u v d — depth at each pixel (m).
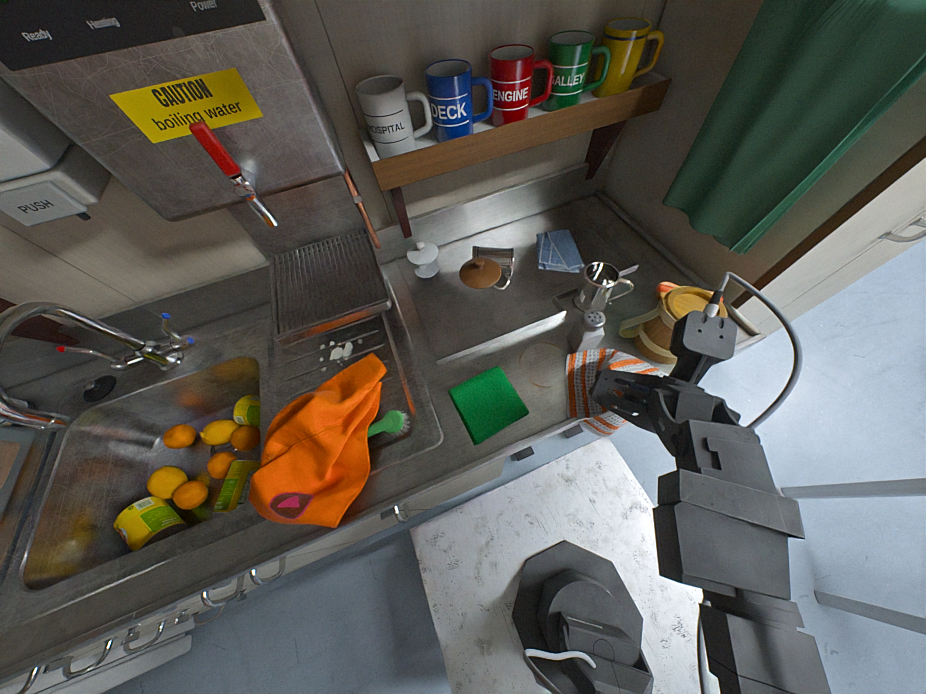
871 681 0.926
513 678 0.453
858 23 0.321
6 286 0.520
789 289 0.670
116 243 0.531
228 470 0.644
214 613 1.131
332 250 0.634
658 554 0.206
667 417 0.250
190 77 0.307
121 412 0.645
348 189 0.594
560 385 0.562
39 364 0.633
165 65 0.295
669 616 0.477
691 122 0.581
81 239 0.507
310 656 1.049
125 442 0.669
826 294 0.945
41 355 0.619
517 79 0.478
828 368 1.450
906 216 0.544
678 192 0.569
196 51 0.295
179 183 0.373
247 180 0.372
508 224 0.814
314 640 1.070
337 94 0.482
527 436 0.518
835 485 1.014
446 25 0.465
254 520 0.477
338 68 0.458
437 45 0.480
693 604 0.482
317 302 0.590
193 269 0.618
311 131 0.381
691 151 0.526
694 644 0.458
